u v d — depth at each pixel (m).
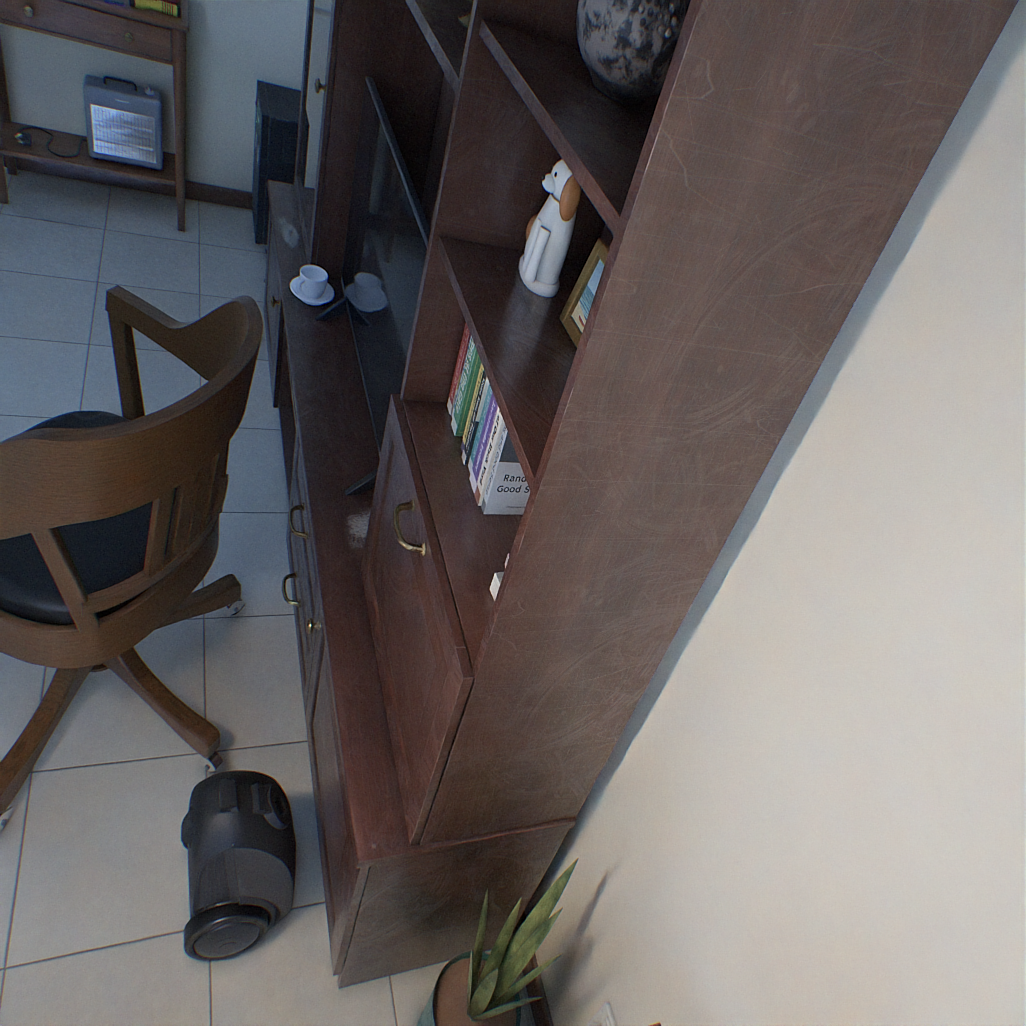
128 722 1.950
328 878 1.722
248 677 2.146
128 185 3.612
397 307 1.778
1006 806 0.760
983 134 0.779
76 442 1.164
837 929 0.963
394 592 1.476
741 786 1.133
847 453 0.946
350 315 2.306
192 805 1.532
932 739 0.837
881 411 0.898
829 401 0.973
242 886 1.559
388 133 1.878
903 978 0.872
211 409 1.355
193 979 1.631
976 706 0.789
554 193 1.191
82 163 3.244
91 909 1.654
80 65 3.275
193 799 1.536
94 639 1.520
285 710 2.117
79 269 3.099
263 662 2.193
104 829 1.767
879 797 0.903
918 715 0.854
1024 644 0.743
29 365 2.657
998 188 0.765
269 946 1.720
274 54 3.483
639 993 1.395
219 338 1.640
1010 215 0.754
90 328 2.886
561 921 1.693
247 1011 1.625
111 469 1.235
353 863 1.430
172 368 2.888
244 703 2.090
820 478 0.988
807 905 1.010
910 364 0.861
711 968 1.200
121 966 1.605
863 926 0.925
